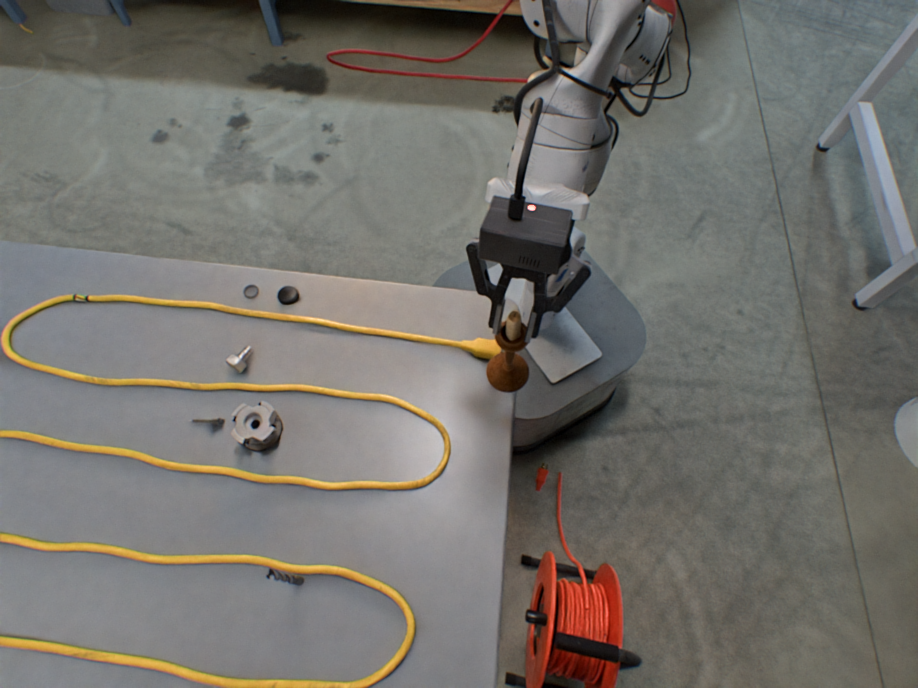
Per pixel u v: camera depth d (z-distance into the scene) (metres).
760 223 1.866
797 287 1.751
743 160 2.004
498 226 0.410
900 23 2.394
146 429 0.746
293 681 0.605
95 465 0.723
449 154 2.007
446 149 2.019
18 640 0.615
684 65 2.252
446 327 0.824
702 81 2.207
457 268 1.408
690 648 1.273
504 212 0.421
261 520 0.691
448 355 0.802
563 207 0.456
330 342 0.811
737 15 2.414
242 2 2.431
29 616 0.639
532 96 0.470
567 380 1.264
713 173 1.972
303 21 2.371
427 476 0.713
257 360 0.796
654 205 1.900
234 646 0.627
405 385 0.779
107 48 2.275
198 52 2.268
